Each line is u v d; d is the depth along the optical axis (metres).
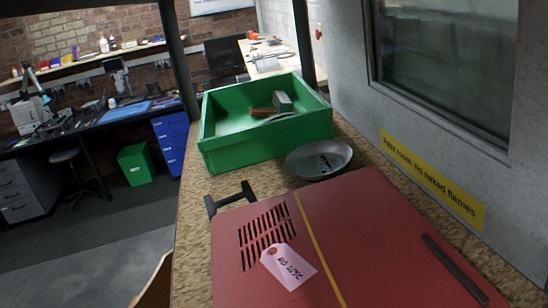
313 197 0.400
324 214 0.369
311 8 1.275
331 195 0.404
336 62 0.916
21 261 1.326
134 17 2.348
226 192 0.491
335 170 0.505
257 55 1.467
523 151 0.378
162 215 2.044
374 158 0.594
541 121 0.344
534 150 0.362
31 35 1.784
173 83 2.741
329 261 0.300
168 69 2.677
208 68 2.912
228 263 0.288
